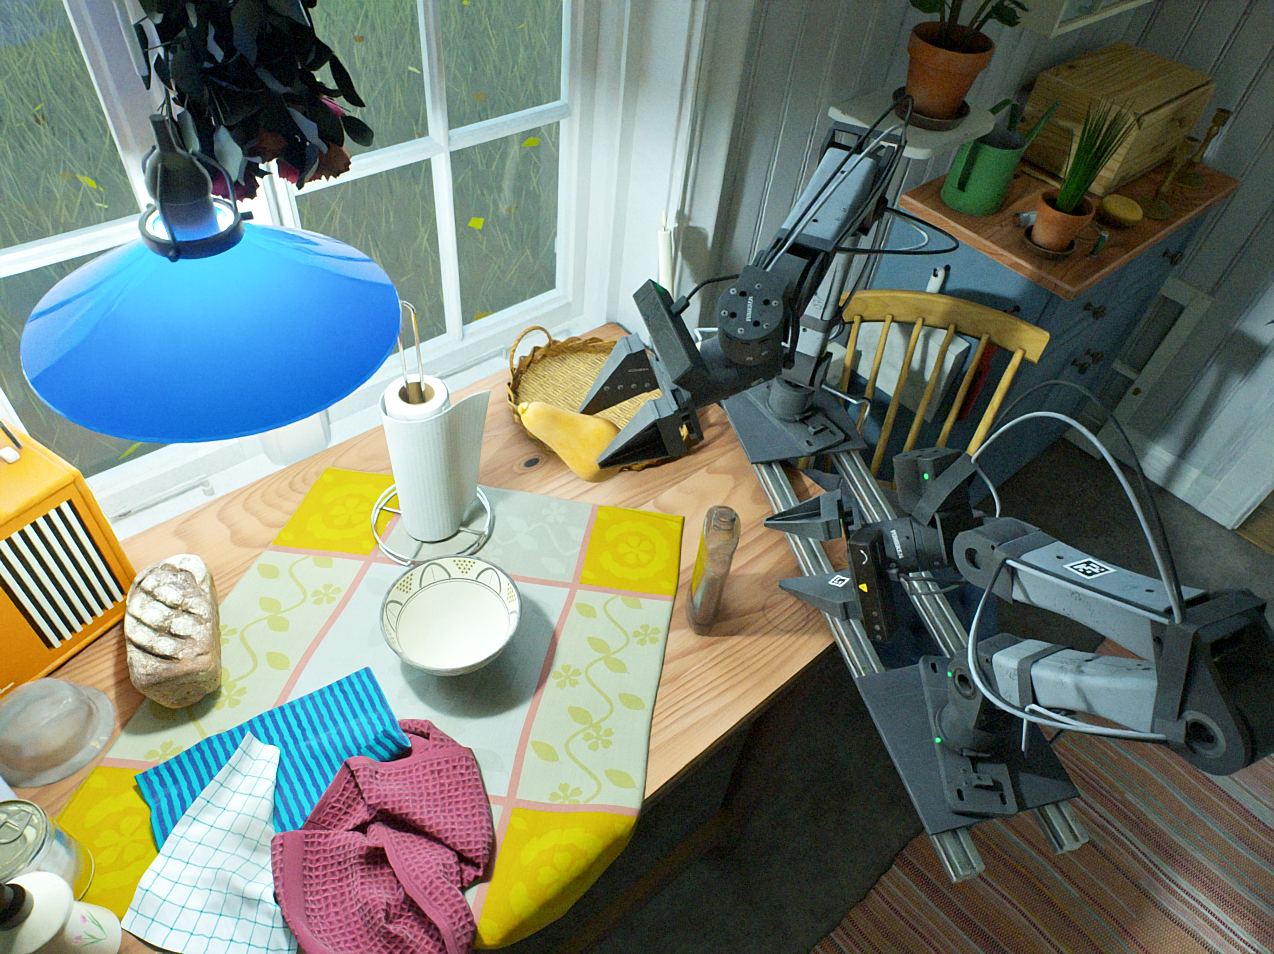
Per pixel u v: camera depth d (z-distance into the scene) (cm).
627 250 144.6
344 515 118.0
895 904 163.6
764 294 78.7
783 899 162.7
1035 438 226.2
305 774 93.5
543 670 105.1
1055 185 185.4
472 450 112.3
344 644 104.8
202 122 80.4
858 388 211.9
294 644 104.2
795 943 157.8
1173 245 198.4
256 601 107.6
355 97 84.1
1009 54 176.5
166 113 81.7
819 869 167.0
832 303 115.8
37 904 71.2
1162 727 70.1
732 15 115.9
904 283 188.3
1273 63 190.3
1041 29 150.5
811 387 128.6
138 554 110.7
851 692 193.8
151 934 81.9
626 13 117.2
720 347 83.8
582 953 137.7
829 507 96.5
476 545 116.8
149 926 82.1
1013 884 168.4
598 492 125.5
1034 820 177.6
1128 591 73.7
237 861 86.3
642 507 124.4
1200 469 240.6
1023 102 194.1
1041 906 166.2
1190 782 187.0
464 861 88.6
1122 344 227.7
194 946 82.1
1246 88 196.0
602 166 133.5
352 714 98.8
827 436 131.6
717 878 164.0
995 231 170.6
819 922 160.6
